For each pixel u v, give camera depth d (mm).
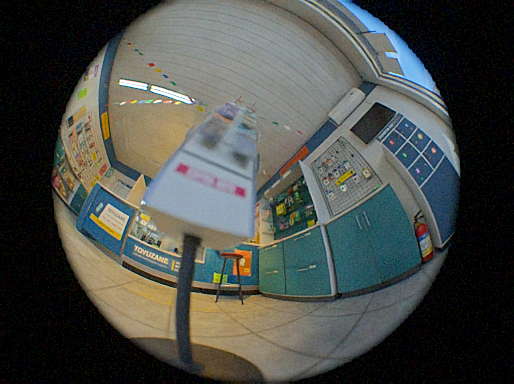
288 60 1232
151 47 603
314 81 1454
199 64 1223
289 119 2054
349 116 1476
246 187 351
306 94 1660
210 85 1551
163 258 1076
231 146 445
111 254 694
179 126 2077
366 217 716
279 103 1834
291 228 1870
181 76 1320
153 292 493
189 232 268
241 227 264
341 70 1164
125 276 432
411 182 443
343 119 1549
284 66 1322
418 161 351
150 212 200
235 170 369
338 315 301
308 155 2188
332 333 150
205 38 850
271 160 2802
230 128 525
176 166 258
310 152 2162
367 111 1076
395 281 240
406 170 474
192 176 270
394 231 454
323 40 799
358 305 301
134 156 2504
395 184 695
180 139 2312
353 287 517
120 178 2362
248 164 425
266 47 1077
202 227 228
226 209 272
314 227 1140
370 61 584
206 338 179
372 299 265
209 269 1344
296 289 919
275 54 1168
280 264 1301
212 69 1334
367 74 893
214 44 977
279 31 816
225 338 214
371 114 1013
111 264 417
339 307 408
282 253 1368
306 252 1086
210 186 284
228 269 1485
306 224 1641
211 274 1309
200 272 1248
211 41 920
